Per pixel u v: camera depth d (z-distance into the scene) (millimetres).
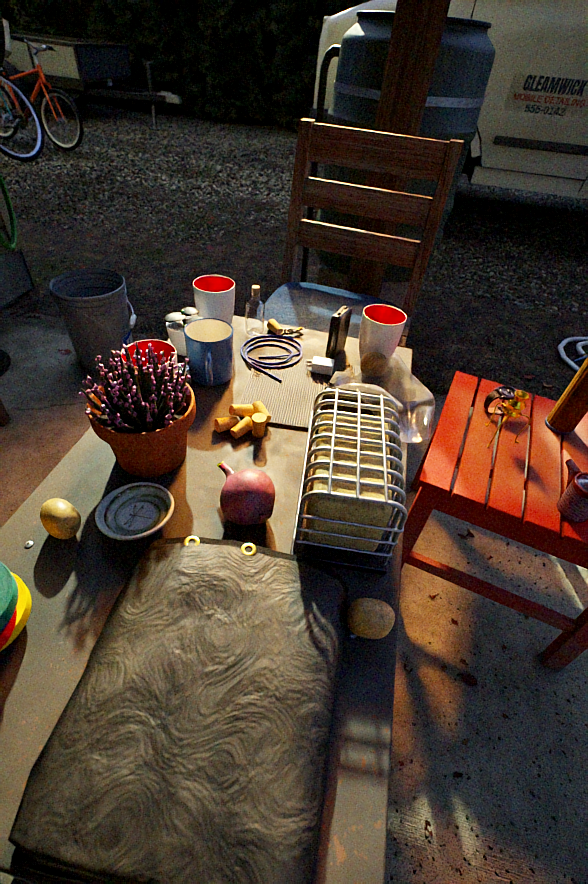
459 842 783
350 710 408
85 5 6304
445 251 3126
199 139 5517
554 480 855
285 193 3947
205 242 2889
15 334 1889
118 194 3555
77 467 602
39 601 461
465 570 1198
